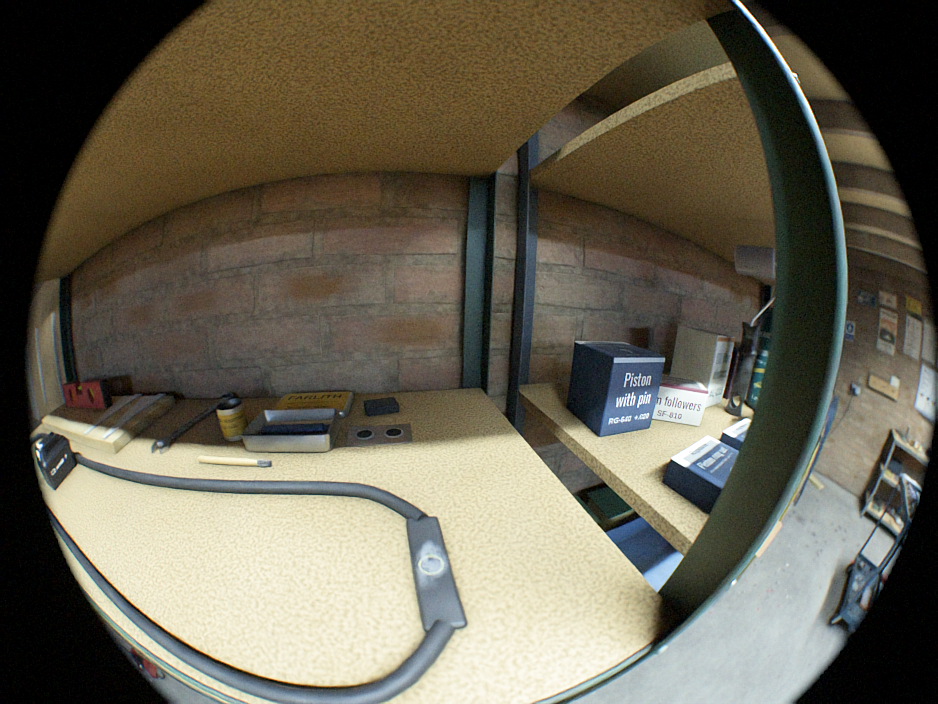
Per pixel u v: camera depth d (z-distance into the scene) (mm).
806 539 775
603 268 499
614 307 529
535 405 409
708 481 173
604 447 292
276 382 383
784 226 55
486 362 440
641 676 535
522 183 388
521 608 119
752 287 718
